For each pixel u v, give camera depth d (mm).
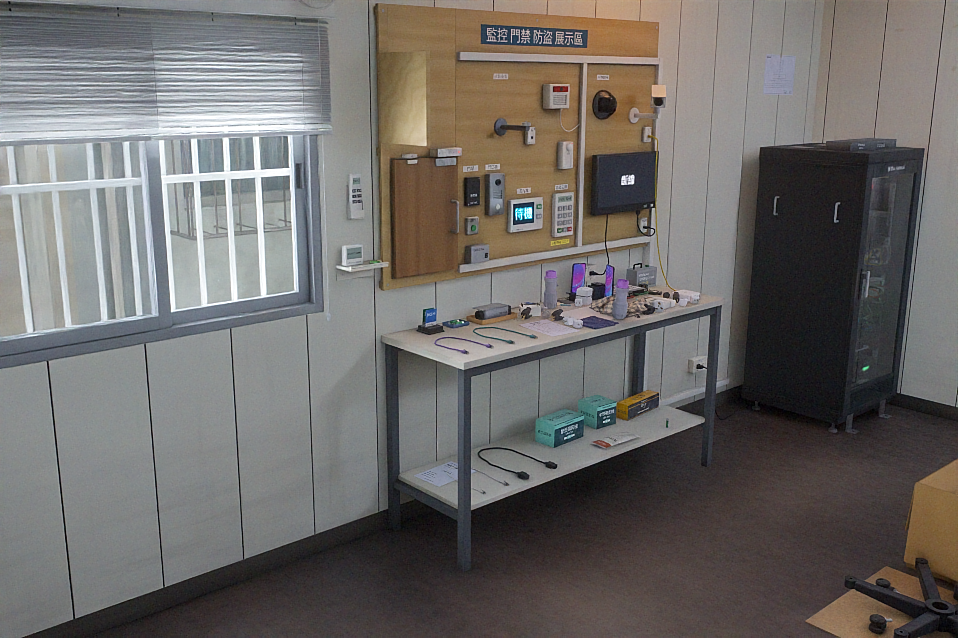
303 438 3581
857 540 3841
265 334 3393
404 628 3208
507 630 3199
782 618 3280
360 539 3827
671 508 4119
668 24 4540
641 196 4496
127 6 2805
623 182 4392
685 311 4195
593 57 4174
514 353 3529
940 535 3501
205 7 2965
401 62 3372
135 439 3140
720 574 3570
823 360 4975
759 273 5181
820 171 4827
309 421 3585
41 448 2943
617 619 3268
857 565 3642
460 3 3701
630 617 3281
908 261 5116
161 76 2950
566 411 4291
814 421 5183
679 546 3783
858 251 4734
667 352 5011
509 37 3857
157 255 3089
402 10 3494
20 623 2998
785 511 4096
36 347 2890
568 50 4091
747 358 5321
